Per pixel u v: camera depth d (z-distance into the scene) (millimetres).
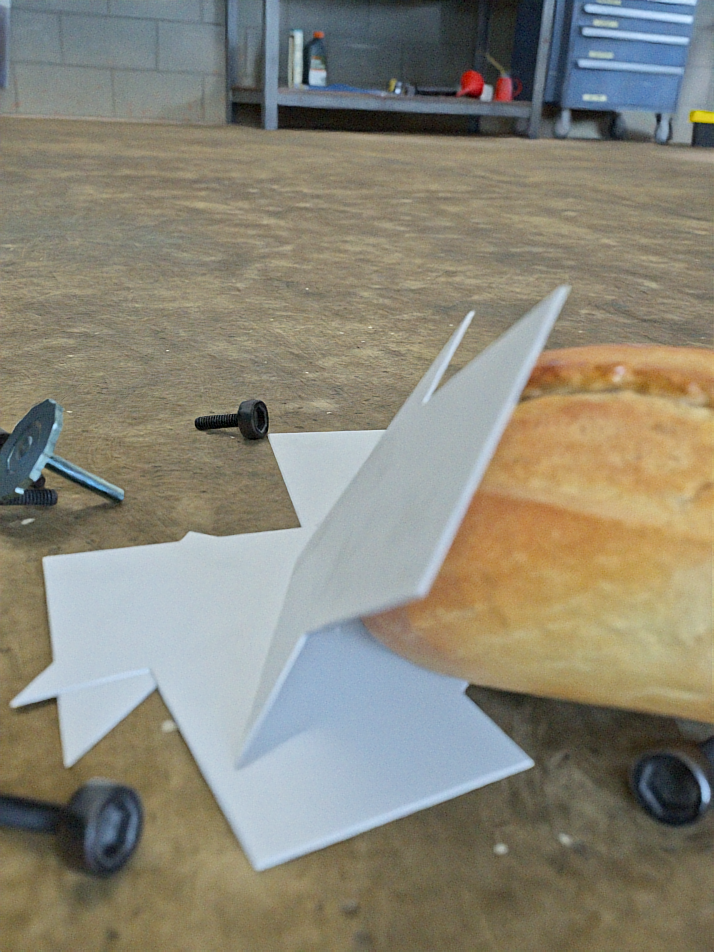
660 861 179
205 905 164
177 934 158
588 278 797
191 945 156
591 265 864
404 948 158
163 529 302
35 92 3712
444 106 3876
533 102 4038
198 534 293
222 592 261
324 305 638
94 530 299
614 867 177
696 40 4926
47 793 188
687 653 178
